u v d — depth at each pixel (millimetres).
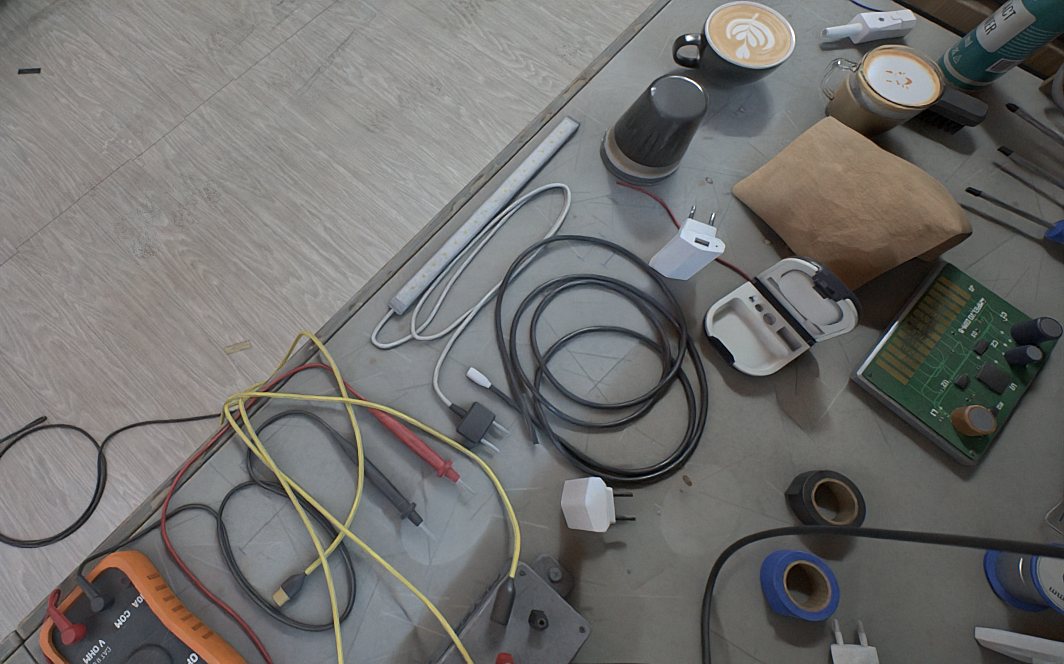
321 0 1775
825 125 545
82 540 1233
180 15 1763
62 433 1315
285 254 1468
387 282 573
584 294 565
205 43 1721
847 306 468
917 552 478
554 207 600
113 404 1337
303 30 1733
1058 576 434
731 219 591
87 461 1292
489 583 470
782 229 570
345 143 1586
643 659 454
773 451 509
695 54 669
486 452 513
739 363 520
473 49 1696
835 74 655
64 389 1352
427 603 445
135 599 439
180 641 428
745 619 463
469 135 1588
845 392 526
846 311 474
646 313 552
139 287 1442
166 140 1599
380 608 470
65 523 1246
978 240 578
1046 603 442
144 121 1623
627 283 563
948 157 614
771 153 619
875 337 544
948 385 511
